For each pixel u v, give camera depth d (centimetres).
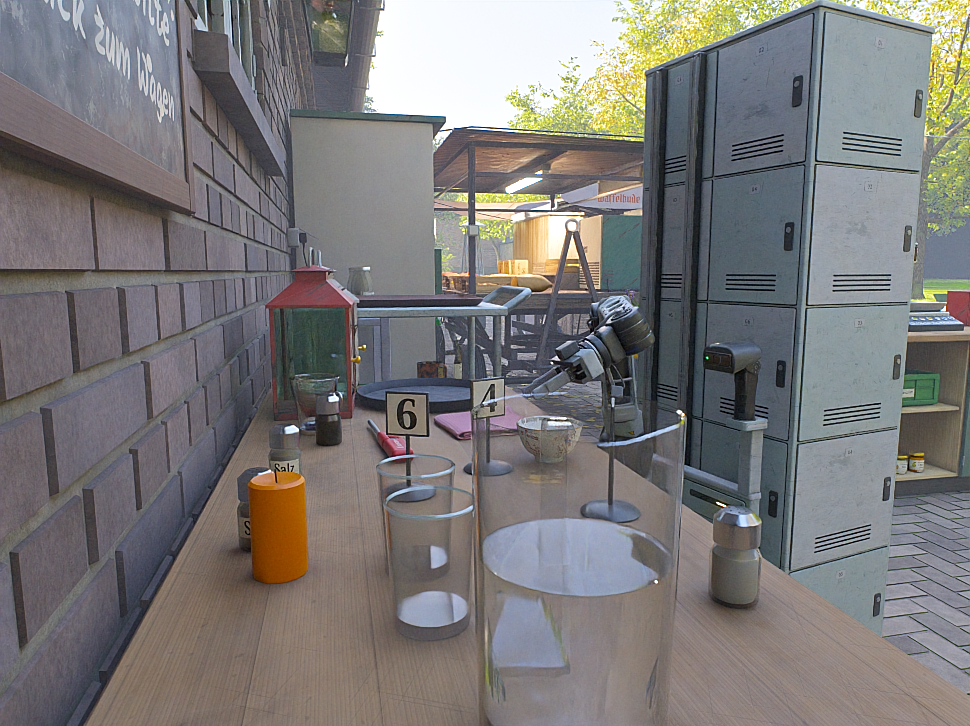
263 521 60.0
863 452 160.2
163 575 74.6
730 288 162.9
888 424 163.0
